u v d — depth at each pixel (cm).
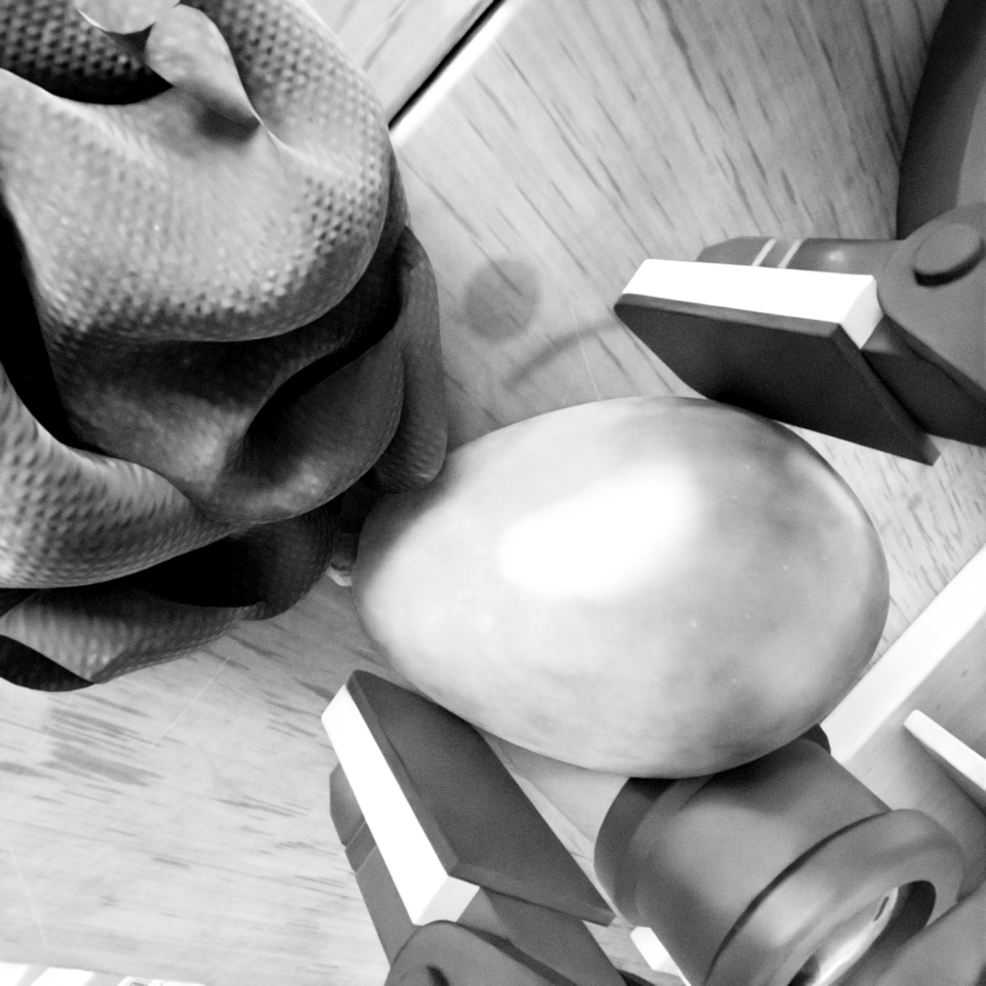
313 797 14.0
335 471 8.5
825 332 7.0
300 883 14.8
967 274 6.1
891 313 6.5
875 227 14.2
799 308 7.4
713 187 12.2
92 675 7.6
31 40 6.8
